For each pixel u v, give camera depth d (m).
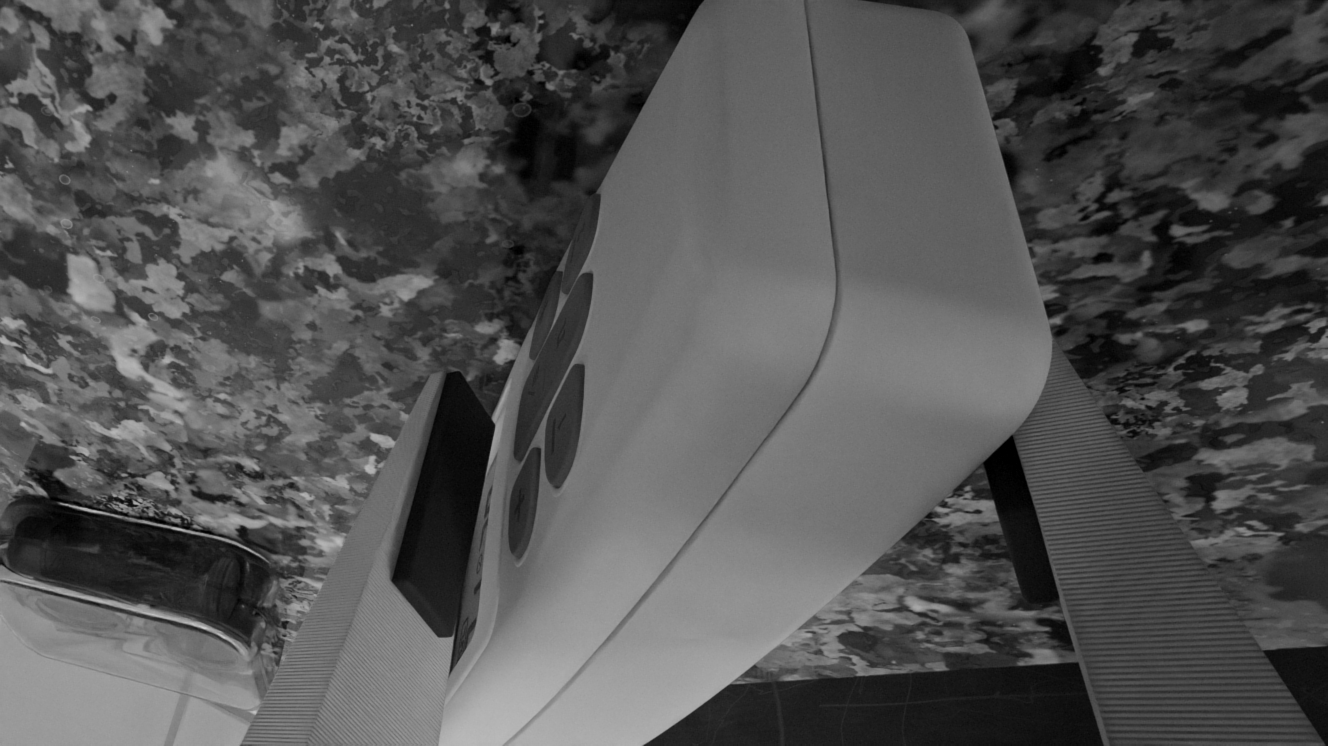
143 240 0.143
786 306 0.059
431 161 0.115
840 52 0.072
